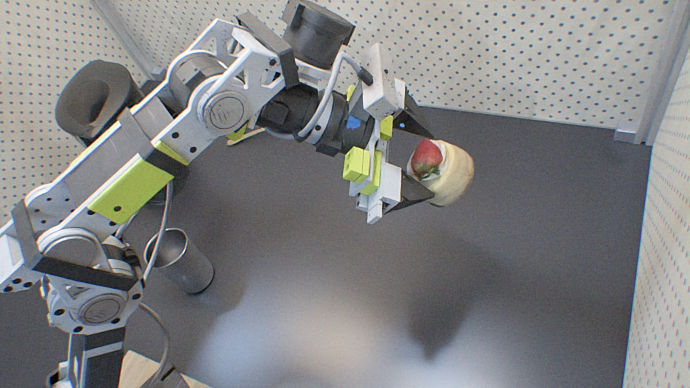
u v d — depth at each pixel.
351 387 0.712
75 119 0.838
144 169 0.423
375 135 0.517
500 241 0.794
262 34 0.452
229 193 1.001
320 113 0.461
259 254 0.892
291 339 0.779
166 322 0.853
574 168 0.843
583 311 0.699
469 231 0.819
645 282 0.623
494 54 0.844
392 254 0.827
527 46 0.806
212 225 0.961
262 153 1.049
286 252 0.881
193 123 0.431
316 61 0.474
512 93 0.898
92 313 0.476
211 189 1.021
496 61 0.855
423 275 0.791
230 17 1.036
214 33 0.462
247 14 0.478
